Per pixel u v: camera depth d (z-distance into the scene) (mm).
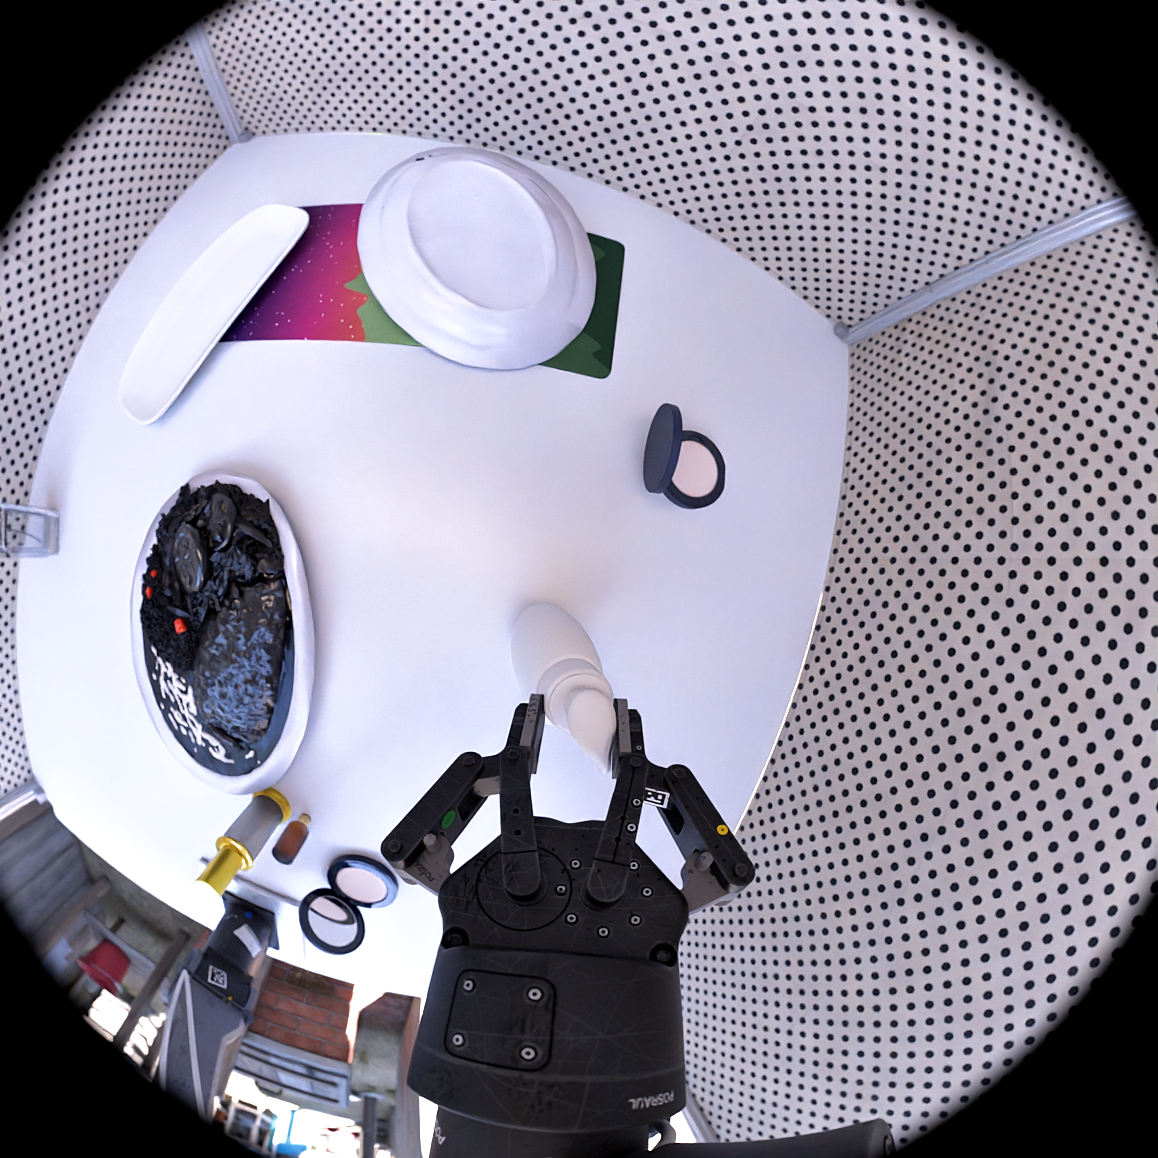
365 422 286
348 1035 545
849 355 435
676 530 358
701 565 366
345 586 286
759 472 384
